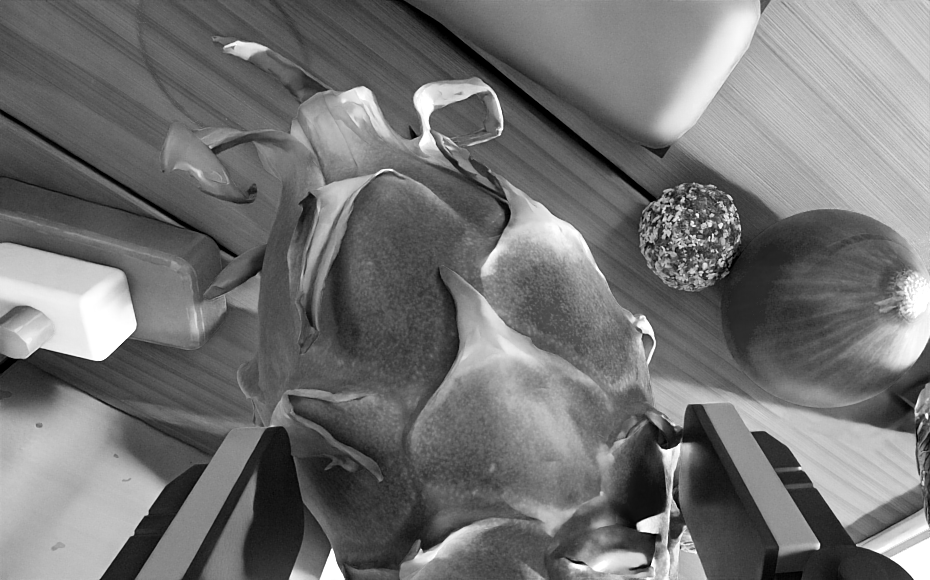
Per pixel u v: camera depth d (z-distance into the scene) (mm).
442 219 115
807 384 229
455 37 246
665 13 195
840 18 226
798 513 86
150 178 284
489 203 124
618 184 268
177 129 117
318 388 107
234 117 265
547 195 273
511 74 246
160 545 80
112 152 278
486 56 243
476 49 242
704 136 253
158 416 371
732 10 195
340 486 108
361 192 116
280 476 103
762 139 252
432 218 114
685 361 316
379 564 108
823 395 231
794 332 220
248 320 325
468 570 103
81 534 329
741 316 236
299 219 113
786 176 259
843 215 229
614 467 110
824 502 95
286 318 115
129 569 82
